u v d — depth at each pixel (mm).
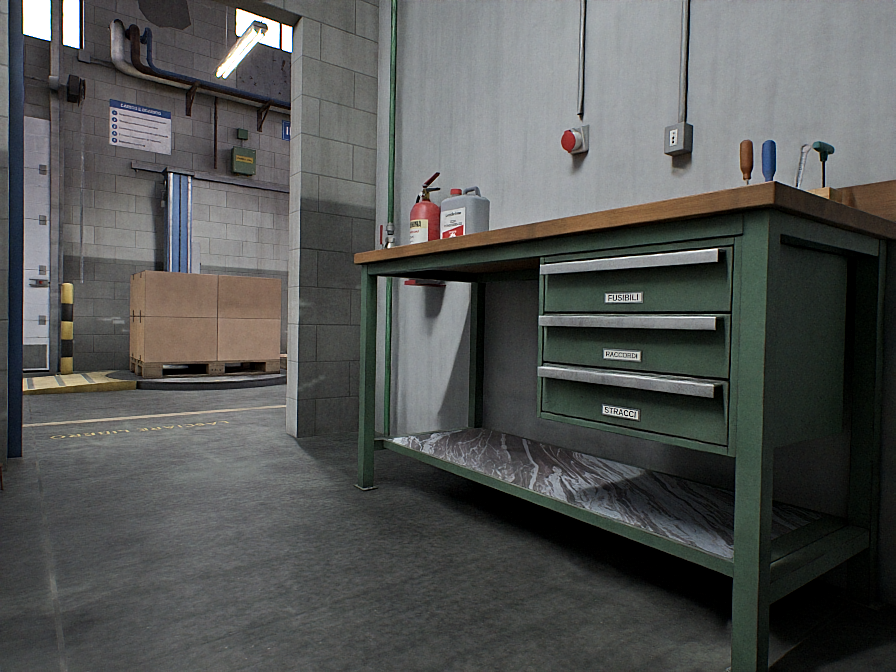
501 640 1148
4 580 1369
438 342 2782
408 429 2992
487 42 2502
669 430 1140
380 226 2962
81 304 6324
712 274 1071
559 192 2163
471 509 1940
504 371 2402
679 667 1073
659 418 1158
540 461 1882
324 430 3126
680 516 1371
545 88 2224
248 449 2752
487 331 2491
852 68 1408
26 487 2095
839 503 1424
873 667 1091
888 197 1332
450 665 1062
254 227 7426
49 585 1347
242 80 7378
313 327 3071
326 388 3126
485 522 1817
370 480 2151
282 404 4196
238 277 5436
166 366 6272
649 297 1178
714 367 1067
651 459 1843
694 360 1099
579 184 2086
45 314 6084
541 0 2244
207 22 7024
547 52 2217
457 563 1506
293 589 1345
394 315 3109
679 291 1124
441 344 2762
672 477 1720
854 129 1404
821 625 1238
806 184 1487
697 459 1719
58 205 6117
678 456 1768
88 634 1145
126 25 6514
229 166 7220
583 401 1313
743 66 1618
